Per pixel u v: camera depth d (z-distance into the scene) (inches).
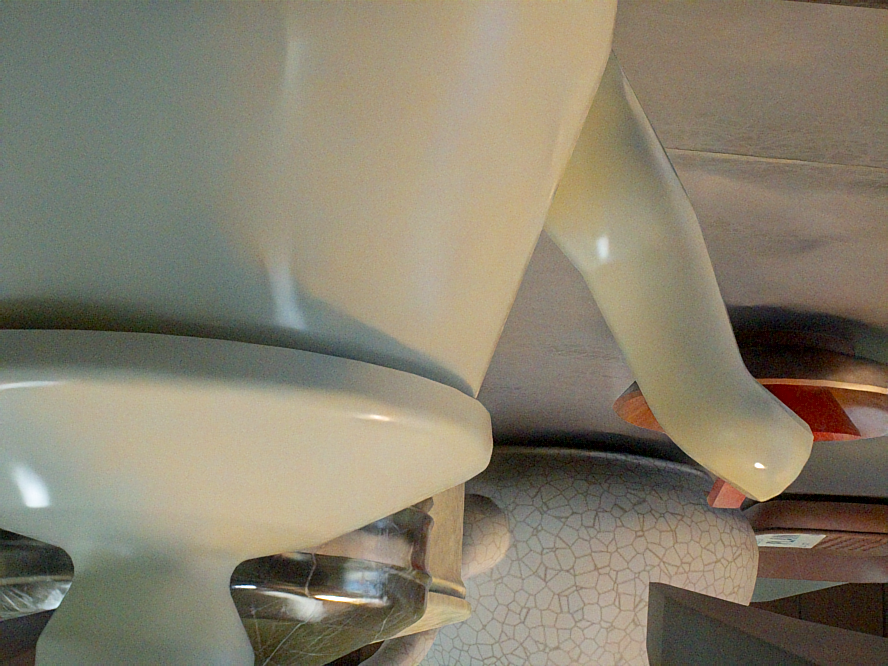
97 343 4.16
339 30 4.26
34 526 4.75
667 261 5.73
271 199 4.25
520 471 22.99
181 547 4.74
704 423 5.79
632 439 23.30
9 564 10.86
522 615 22.53
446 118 4.46
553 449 23.28
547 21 4.67
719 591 23.09
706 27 10.15
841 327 16.86
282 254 4.28
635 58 10.65
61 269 4.23
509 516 22.58
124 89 4.17
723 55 10.54
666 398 5.81
